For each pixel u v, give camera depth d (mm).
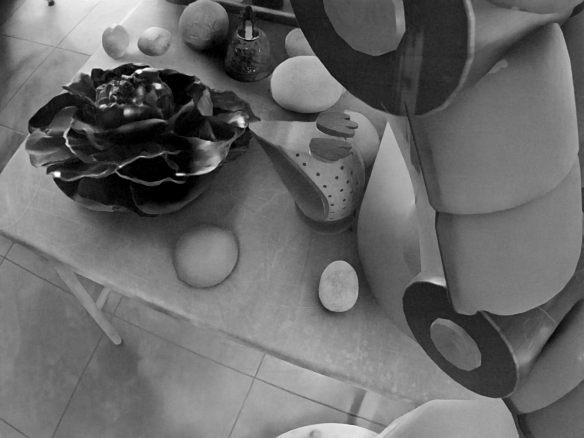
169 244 552
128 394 1141
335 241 565
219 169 566
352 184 467
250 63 653
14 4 1876
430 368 498
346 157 454
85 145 523
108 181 557
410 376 493
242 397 1159
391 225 437
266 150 467
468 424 295
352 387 1185
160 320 1241
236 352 1214
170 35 679
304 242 562
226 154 517
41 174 589
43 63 1679
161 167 533
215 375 1182
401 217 412
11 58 1695
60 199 572
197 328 1238
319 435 1078
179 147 530
